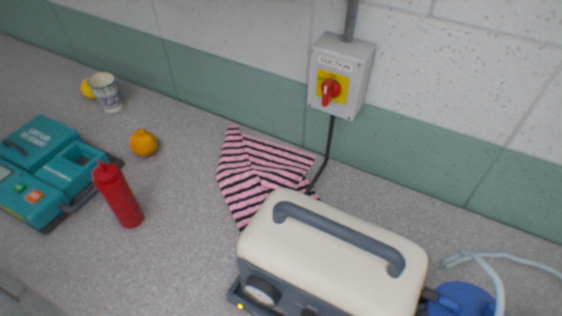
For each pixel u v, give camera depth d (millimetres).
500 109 679
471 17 597
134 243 808
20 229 830
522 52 595
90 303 720
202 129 1051
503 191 804
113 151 991
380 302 500
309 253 545
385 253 493
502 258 789
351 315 510
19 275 757
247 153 984
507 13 568
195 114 1093
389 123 825
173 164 962
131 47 1090
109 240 813
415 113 774
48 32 1257
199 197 892
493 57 622
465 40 625
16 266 771
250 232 575
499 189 805
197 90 1081
